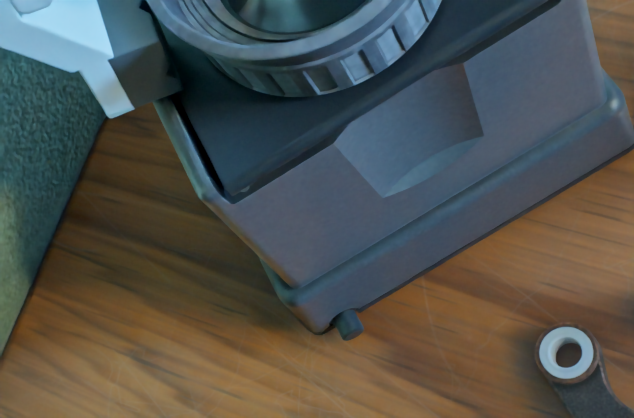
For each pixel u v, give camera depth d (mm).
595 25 245
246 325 248
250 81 169
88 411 254
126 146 276
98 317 262
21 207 260
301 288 216
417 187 201
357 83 166
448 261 238
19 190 257
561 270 229
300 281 213
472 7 167
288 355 242
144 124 276
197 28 166
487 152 202
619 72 240
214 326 251
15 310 269
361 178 187
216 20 166
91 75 161
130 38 161
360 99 167
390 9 151
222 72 178
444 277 237
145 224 266
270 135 171
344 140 175
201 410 245
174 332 254
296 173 175
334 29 148
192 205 264
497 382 225
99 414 253
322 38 148
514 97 188
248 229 184
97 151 278
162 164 271
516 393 223
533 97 191
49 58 154
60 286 268
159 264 261
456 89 178
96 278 266
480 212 219
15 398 262
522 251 233
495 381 226
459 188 210
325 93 167
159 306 257
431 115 184
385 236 213
